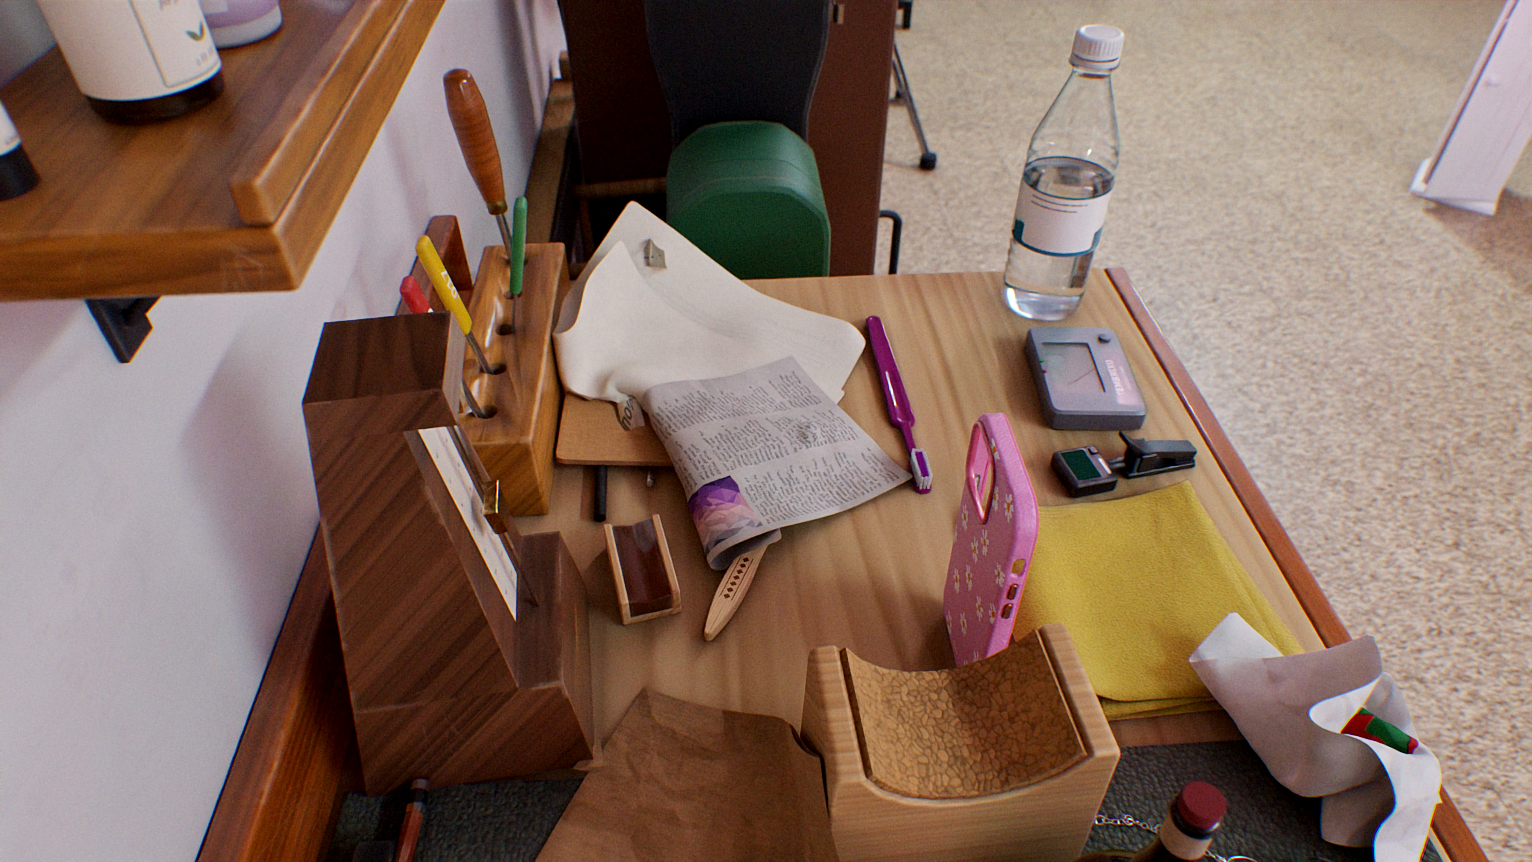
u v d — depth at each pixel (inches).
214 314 16.60
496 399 23.65
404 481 14.98
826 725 14.52
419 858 17.79
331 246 21.88
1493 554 67.68
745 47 38.13
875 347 28.91
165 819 14.51
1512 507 70.95
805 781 15.36
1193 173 108.65
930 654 21.22
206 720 15.77
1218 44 136.36
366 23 11.98
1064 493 24.79
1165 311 89.25
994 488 17.35
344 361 14.75
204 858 15.21
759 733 18.99
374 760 18.15
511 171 42.61
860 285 31.78
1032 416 26.97
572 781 18.88
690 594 22.48
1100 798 15.02
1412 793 16.35
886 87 46.98
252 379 17.86
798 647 21.38
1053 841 15.85
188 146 10.45
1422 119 118.37
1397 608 64.32
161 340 14.97
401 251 26.85
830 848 14.54
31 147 10.46
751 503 23.65
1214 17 144.07
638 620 21.85
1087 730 14.39
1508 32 90.95
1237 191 105.59
